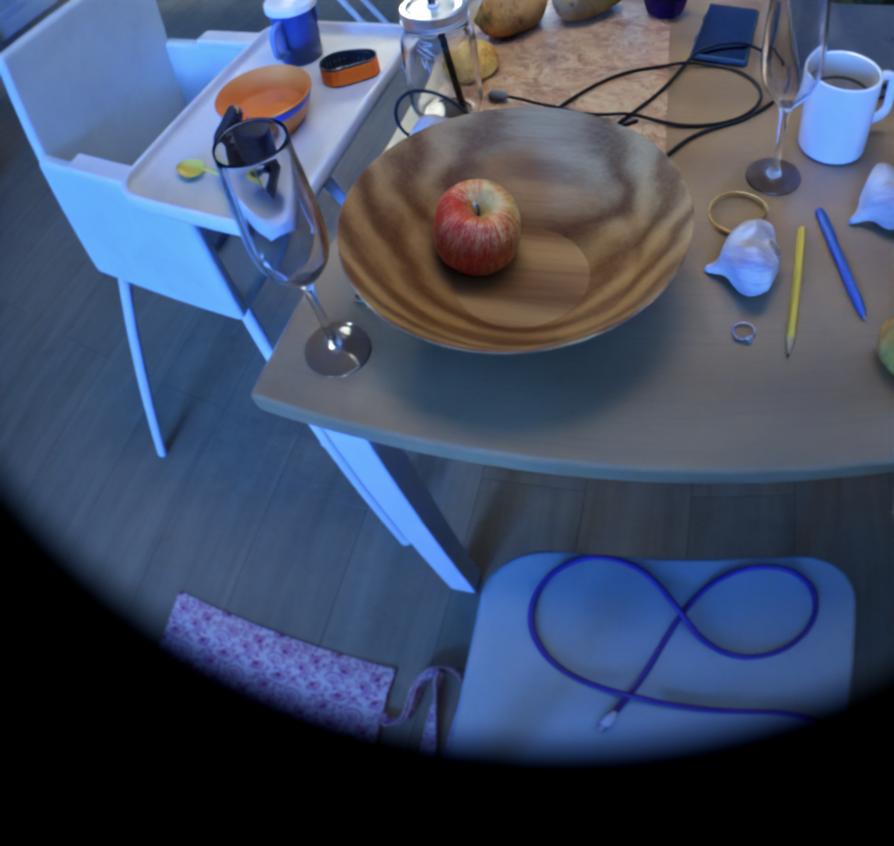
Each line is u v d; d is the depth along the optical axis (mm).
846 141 633
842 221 578
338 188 1029
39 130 672
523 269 549
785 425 396
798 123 722
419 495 590
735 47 859
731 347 467
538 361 468
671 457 384
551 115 624
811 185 628
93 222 699
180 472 927
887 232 557
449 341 413
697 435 399
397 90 2199
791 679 356
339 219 495
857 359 438
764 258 485
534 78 830
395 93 2183
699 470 373
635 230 545
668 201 528
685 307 509
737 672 377
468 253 509
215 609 666
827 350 451
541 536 893
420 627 714
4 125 1993
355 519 904
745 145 694
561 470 391
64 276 1357
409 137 593
